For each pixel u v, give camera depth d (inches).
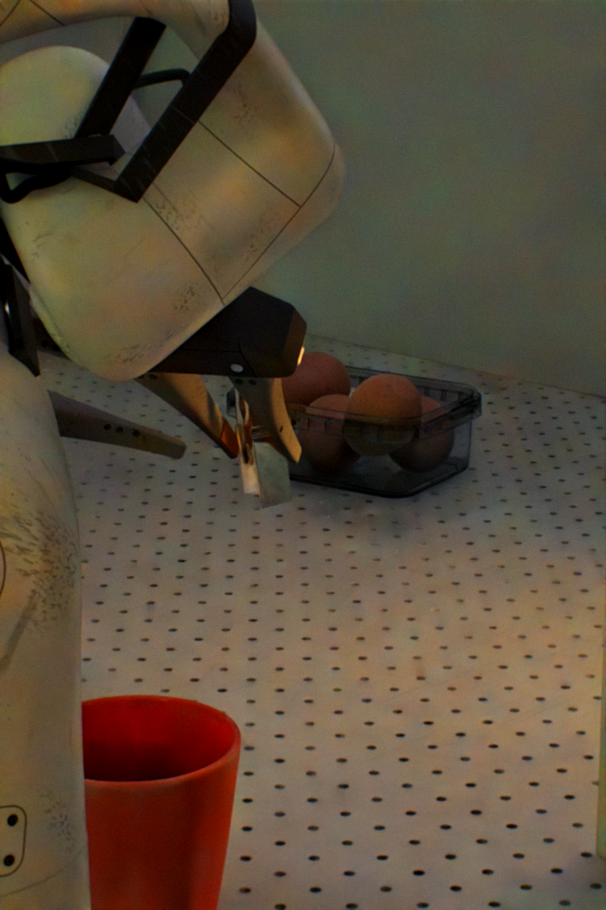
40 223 34.60
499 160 81.36
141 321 34.15
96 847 39.49
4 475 25.28
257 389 42.49
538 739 50.08
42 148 35.14
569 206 79.45
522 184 80.81
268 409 43.35
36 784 26.73
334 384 71.89
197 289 34.40
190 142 34.31
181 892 40.16
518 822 45.85
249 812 46.45
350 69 85.82
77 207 34.47
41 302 34.54
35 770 26.67
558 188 79.64
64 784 27.25
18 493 25.34
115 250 33.91
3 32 31.08
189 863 39.99
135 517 66.55
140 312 34.08
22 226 34.93
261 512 66.96
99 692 53.02
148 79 40.52
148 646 56.02
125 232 33.96
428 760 49.01
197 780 39.32
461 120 82.29
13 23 31.03
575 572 61.34
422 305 85.57
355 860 44.22
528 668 54.35
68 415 43.91
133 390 81.61
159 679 53.83
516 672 54.10
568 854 44.36
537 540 64.13
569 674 53.93
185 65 92.53
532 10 78.85
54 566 25.80
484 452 73.20
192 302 34.50
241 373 41.54
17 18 31.00
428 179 84.06
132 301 33.98
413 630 57.02
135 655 55.41
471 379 82.87
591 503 67.59
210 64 32.93
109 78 35.33
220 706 52.14
